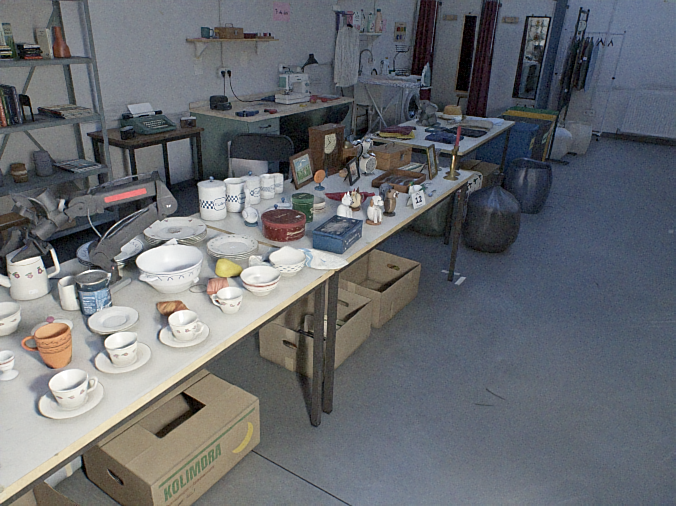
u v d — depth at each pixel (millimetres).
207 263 1856
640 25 7576
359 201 2411
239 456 1943
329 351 2089
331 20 6379
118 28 3995
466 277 3481
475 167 4846
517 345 2761
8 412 1137
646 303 3246
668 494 1906
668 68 7570
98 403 1174
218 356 1448
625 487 1928
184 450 1700
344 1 6516
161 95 4495
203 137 4791
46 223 1477
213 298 1553
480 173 4541
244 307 1586
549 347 2755
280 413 2216
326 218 2323
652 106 7752
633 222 4621
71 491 1817
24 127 3221
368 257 3330
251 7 5155
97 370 1282
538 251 3936
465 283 3400
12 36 3278
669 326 3002
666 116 7697
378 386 2405
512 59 8653
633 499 1880
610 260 3834
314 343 1986
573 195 5303
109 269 1626
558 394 2404
